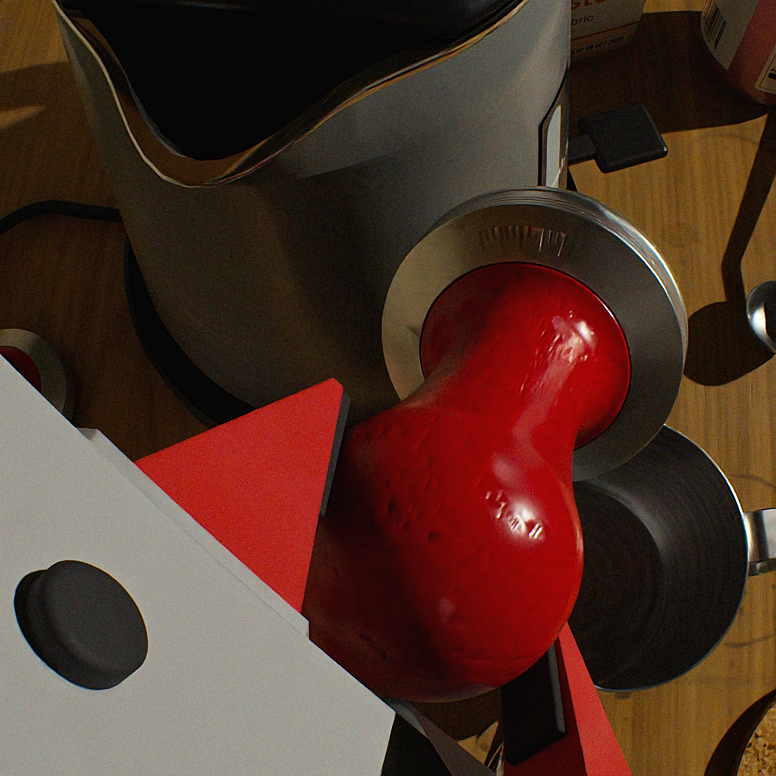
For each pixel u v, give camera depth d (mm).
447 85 185
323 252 226
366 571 109
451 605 107
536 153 237
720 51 385
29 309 392
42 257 398
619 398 169
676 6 425
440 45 174
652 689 343
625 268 162
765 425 369
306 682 53
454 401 126
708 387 374
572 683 122
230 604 53
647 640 346
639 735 338
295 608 81
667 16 424
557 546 113
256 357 290
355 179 201
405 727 58
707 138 404
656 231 393
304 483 100
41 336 388
